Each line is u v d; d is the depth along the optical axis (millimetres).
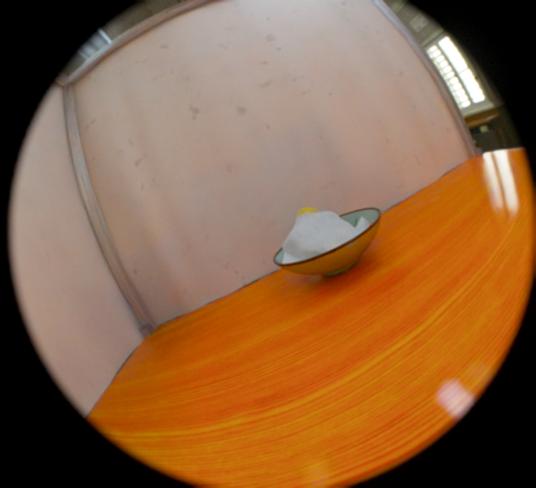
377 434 102
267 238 590
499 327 108
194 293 594
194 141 561
